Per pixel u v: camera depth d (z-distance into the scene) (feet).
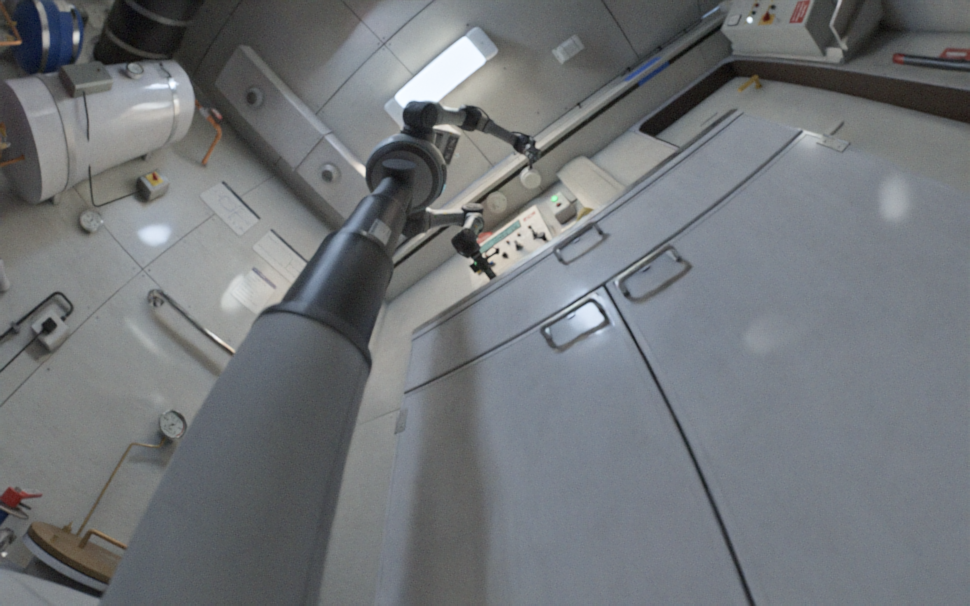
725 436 0.677
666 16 4.580
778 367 0.686
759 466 0.535
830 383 0.516
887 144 1.476
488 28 4.866
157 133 2.857
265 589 0.310
